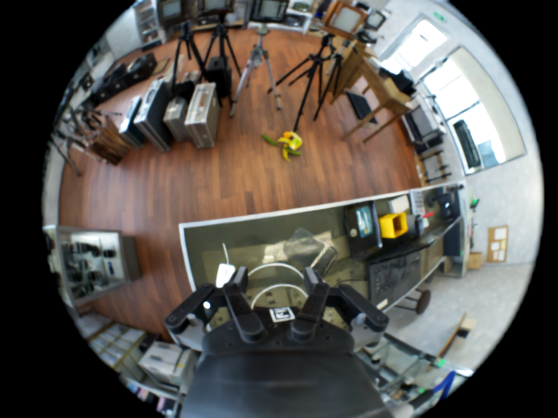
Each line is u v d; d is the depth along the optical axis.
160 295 0.875
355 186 1.571
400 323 1.022
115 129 0.697
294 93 1.598
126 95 0.963
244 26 1.607
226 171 1.250
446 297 0.967
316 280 0.127
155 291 0.866
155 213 1.009
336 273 0.394
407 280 0.444
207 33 1.490
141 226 0.942
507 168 0.516
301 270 0.371
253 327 0.059
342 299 0.106
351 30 0.529
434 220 0.582
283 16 0.448
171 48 1.248
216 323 0.285
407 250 0.305
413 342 0.669
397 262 0.439
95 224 0.700
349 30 0.534
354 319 0.078
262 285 0.339
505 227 0.577
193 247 0.312
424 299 0.961
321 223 0.407
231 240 0.341
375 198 0.471
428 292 0.995
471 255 1.093
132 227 0.904
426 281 1.417
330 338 0.058
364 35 0.637
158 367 0.301
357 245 0.417
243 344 0.052
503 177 0.613
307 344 0.055
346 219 0.420
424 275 0.507
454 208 0.606
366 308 0.079
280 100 1.525
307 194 1.408
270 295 0.339
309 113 1.590
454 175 1.510
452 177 1.553
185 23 0.381
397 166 1.857
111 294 0.615
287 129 1.475
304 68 1.760
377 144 1.808
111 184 0.857
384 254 0.439
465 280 0.970
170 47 1.244
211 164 1.223
